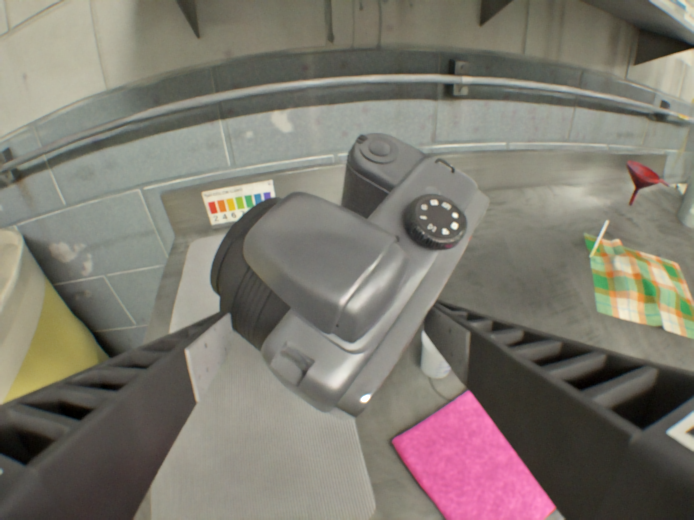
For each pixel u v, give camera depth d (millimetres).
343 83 492
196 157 559
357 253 90
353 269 87
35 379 333
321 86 489
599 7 456
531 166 706
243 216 117
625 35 521
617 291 455
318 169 609
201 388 76
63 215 540
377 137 139
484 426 314
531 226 617
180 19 396
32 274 410
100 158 499
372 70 530
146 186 568
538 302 460
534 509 232
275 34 455
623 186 778
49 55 341
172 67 444
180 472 276
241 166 597
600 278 488
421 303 101
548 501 235
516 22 498
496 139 670
